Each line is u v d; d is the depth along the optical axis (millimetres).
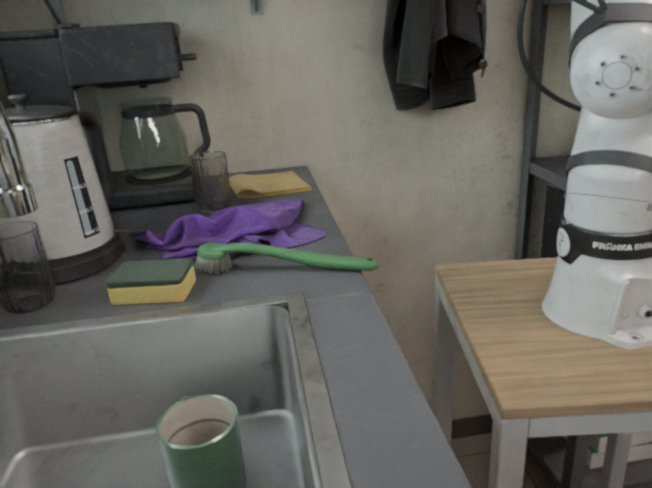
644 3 539
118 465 635
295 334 584
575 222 697
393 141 1309
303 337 577
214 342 653
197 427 604
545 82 1313
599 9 547
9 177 350
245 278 726
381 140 1304
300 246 817
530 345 701
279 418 693
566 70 1310
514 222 1440
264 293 682
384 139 1304
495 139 1347
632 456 1414
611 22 544
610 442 1080
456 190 1381
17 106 718
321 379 508
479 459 1593
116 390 657
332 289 680
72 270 742
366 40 1215
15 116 697
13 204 354
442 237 1424
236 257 793
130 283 663
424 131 1312
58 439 669
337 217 1358
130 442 669
